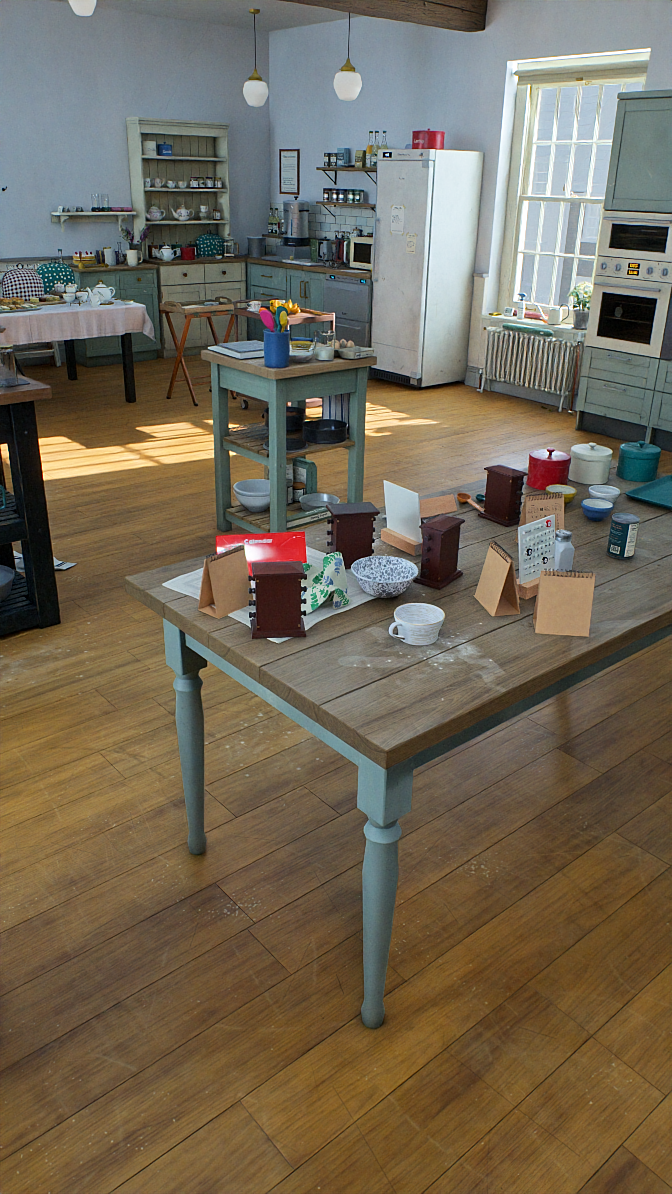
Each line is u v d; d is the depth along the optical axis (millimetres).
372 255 7597
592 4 6286
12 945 2114
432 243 7251
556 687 1935
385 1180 1637
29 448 3287
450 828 2532
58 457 5712
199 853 2410
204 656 2055
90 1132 1707
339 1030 1924
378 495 5169
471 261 7606
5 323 6140
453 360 7873
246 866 2375
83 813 2555
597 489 2667
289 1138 1705
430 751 1703
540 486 2756
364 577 2068
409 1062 1858
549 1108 1772
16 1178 1625
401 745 1507
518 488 2443
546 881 2348
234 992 2007
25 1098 1766
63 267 7224
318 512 4366
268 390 3966
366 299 7829
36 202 7966
